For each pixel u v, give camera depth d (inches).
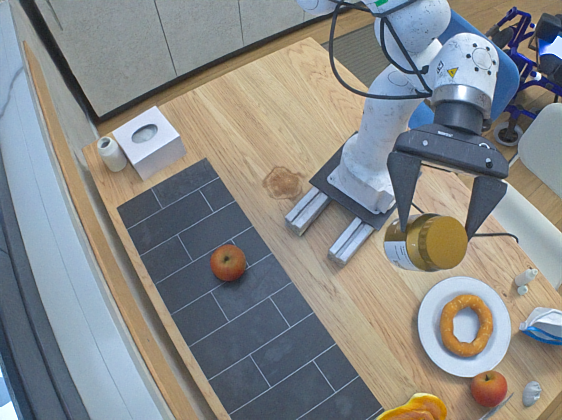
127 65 65.42
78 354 15.43
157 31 63.59
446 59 17.27
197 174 34.05
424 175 33.88
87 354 15.45
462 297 27.44
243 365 26.65
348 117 36.98
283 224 31.82
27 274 16.48
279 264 30.15
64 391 13.59
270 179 33.81
